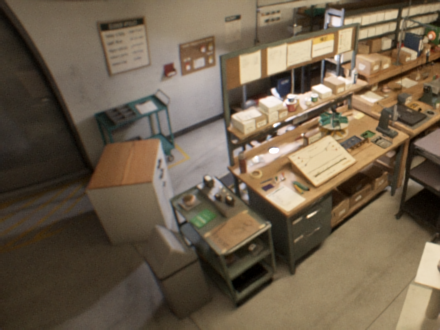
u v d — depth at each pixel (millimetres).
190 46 4526
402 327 3180
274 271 3197
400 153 4449
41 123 3378
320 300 3276
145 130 4351
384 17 5096
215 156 4718
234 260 2860
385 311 3319
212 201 2915
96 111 3665
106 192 2832
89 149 3737
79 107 3493
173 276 2474
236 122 3062
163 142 4402
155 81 4241
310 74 6552
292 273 3422
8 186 3392
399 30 5522
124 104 3865
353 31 4096
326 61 6573
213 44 4830
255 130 3133
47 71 3153
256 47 3026
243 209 2986
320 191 3275
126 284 2819
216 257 2843
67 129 3580
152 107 4003
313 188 3290
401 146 4396
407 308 3379
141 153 3294
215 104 5305
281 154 3614
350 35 4081
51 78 3195
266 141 3631
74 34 3218
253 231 2811
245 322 2873
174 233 2669
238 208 2948
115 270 2903
